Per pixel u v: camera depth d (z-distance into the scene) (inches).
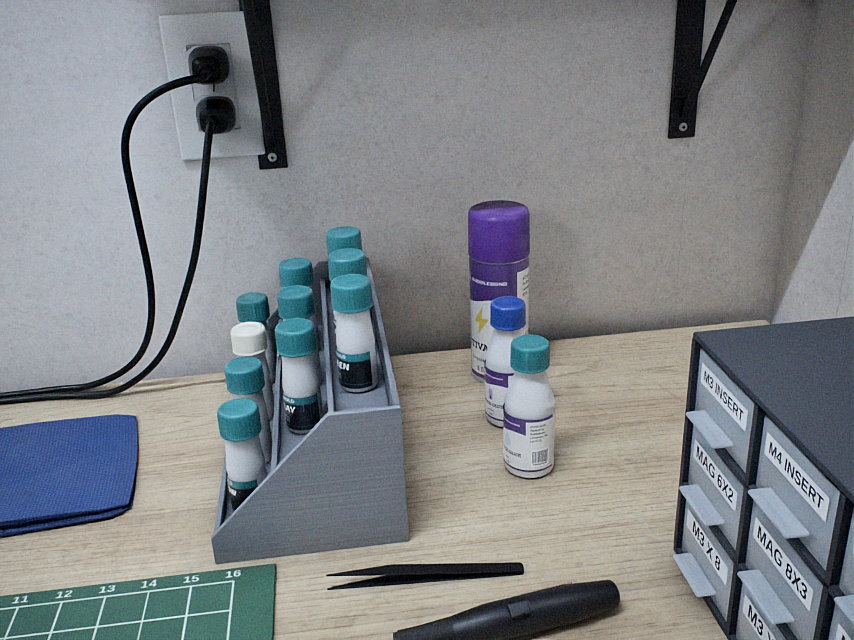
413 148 29.81
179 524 23.48
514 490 24.20
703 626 19.30
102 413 29.16
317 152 29.44
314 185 29.89
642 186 31.43
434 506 23.70
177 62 27.54
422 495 24.18
